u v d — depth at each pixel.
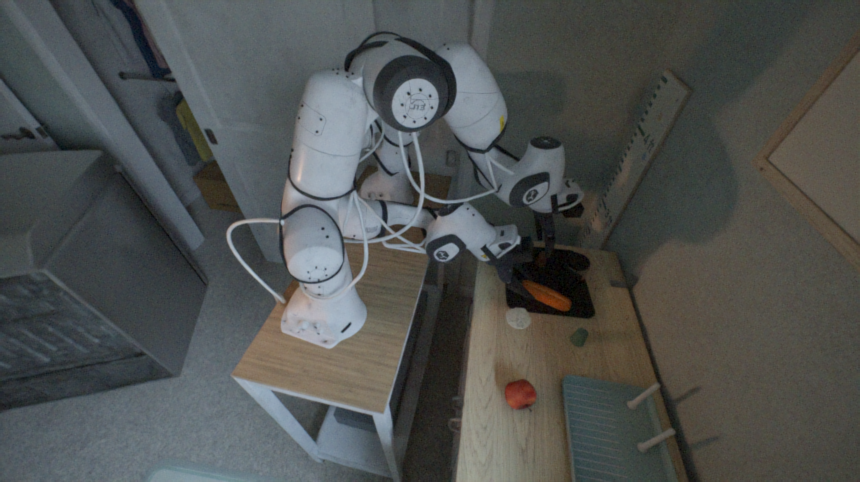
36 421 1.504
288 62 1.255
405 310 0.903
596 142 1.237
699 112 0.798
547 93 1.149
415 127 0.473
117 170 1.438
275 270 2.169
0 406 1.478
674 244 0.823
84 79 1.528
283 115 1.419
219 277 2.120
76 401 1.569
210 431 1.486
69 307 1.175
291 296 0.930
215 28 1.217
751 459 0.544
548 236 0.887
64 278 1.099
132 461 1.400
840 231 0.445
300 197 0.614
